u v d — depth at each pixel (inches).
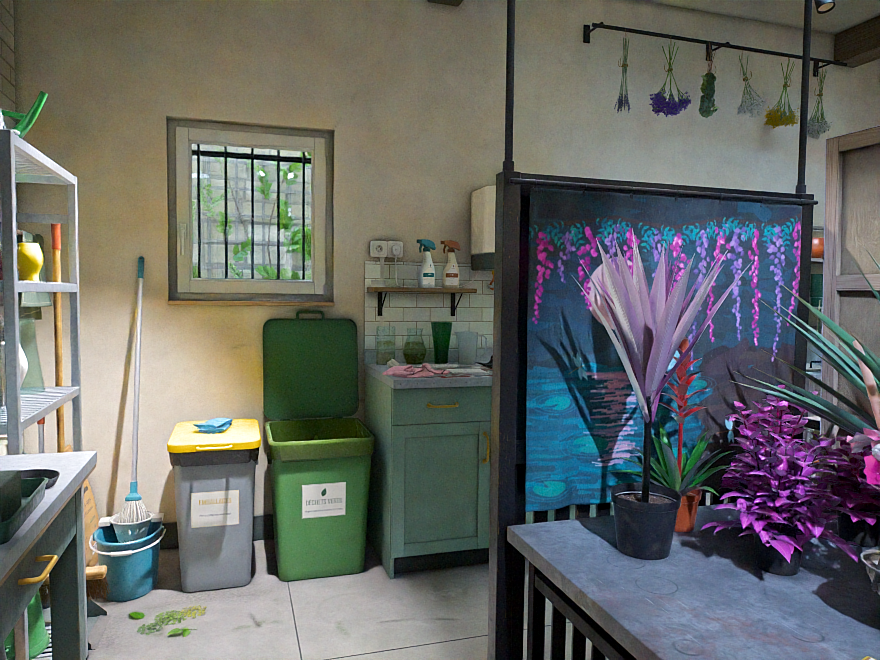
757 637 47.35
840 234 75.81
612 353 72.59
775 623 49.42
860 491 64.46
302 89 128.32
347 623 98.36
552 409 70.19
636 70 150.05
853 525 64.93
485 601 106.03
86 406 120.39
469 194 139.92
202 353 125.86
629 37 148.99
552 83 144.04
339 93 130.49
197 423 118.49
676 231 74.09
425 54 135.18
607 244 70.91
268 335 128.51
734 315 76.79
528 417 69.98
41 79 114.94
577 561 60.71
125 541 110.12
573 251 70.51
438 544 115.23
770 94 161.64
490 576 72.52
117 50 118.23
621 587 55.36
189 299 126.80
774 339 78.65
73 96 116.60
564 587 57.68
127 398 122.39
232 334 127.29
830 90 167.17
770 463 59.53
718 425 77.62
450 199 138.73
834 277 76.23
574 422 71.86
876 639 47.15
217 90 123.70
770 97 161.69
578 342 71.61
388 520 114.51
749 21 158.47
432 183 137.34
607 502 73.82
